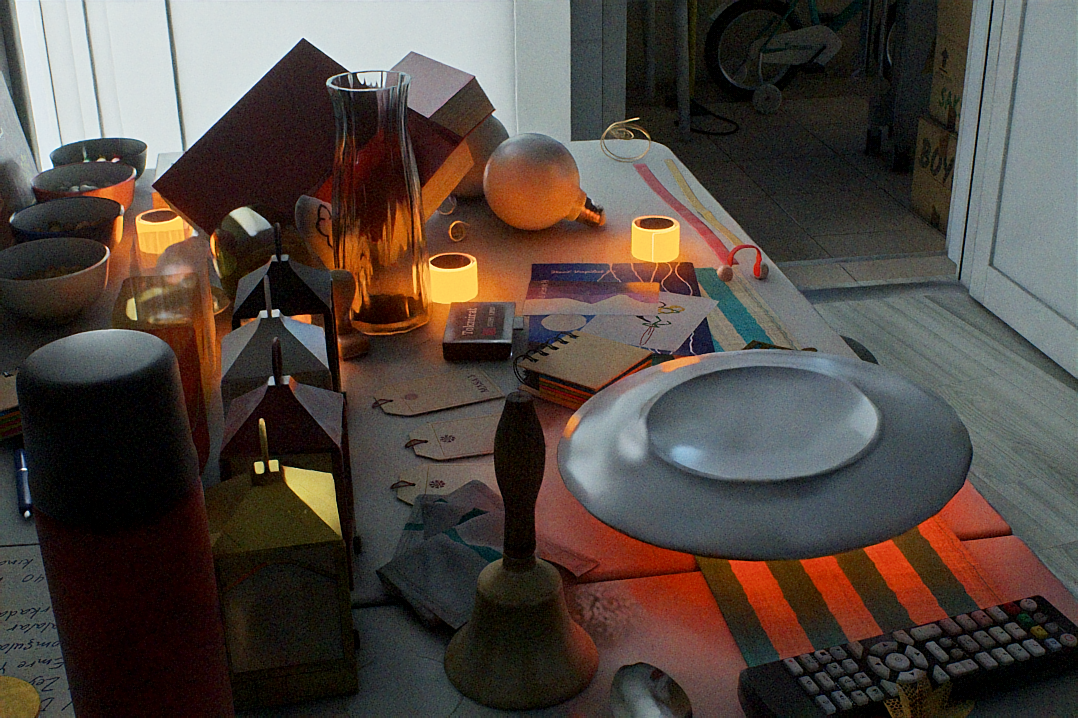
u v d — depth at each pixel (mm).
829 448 819
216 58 2490
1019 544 823
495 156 1303
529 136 1303
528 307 1163
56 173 1377
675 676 714
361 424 975
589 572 803
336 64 1242
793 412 862
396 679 714
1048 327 2747
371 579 798
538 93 2587
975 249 3011
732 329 1115
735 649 734
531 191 1283
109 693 570
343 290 1057
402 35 2519
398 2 2493
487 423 970
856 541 752
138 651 561
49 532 543
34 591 783
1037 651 698
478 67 2564
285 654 689
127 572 545
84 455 523
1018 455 2418
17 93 1619
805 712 651
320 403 775
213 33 2471
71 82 2499
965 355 2801
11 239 1296
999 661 693
